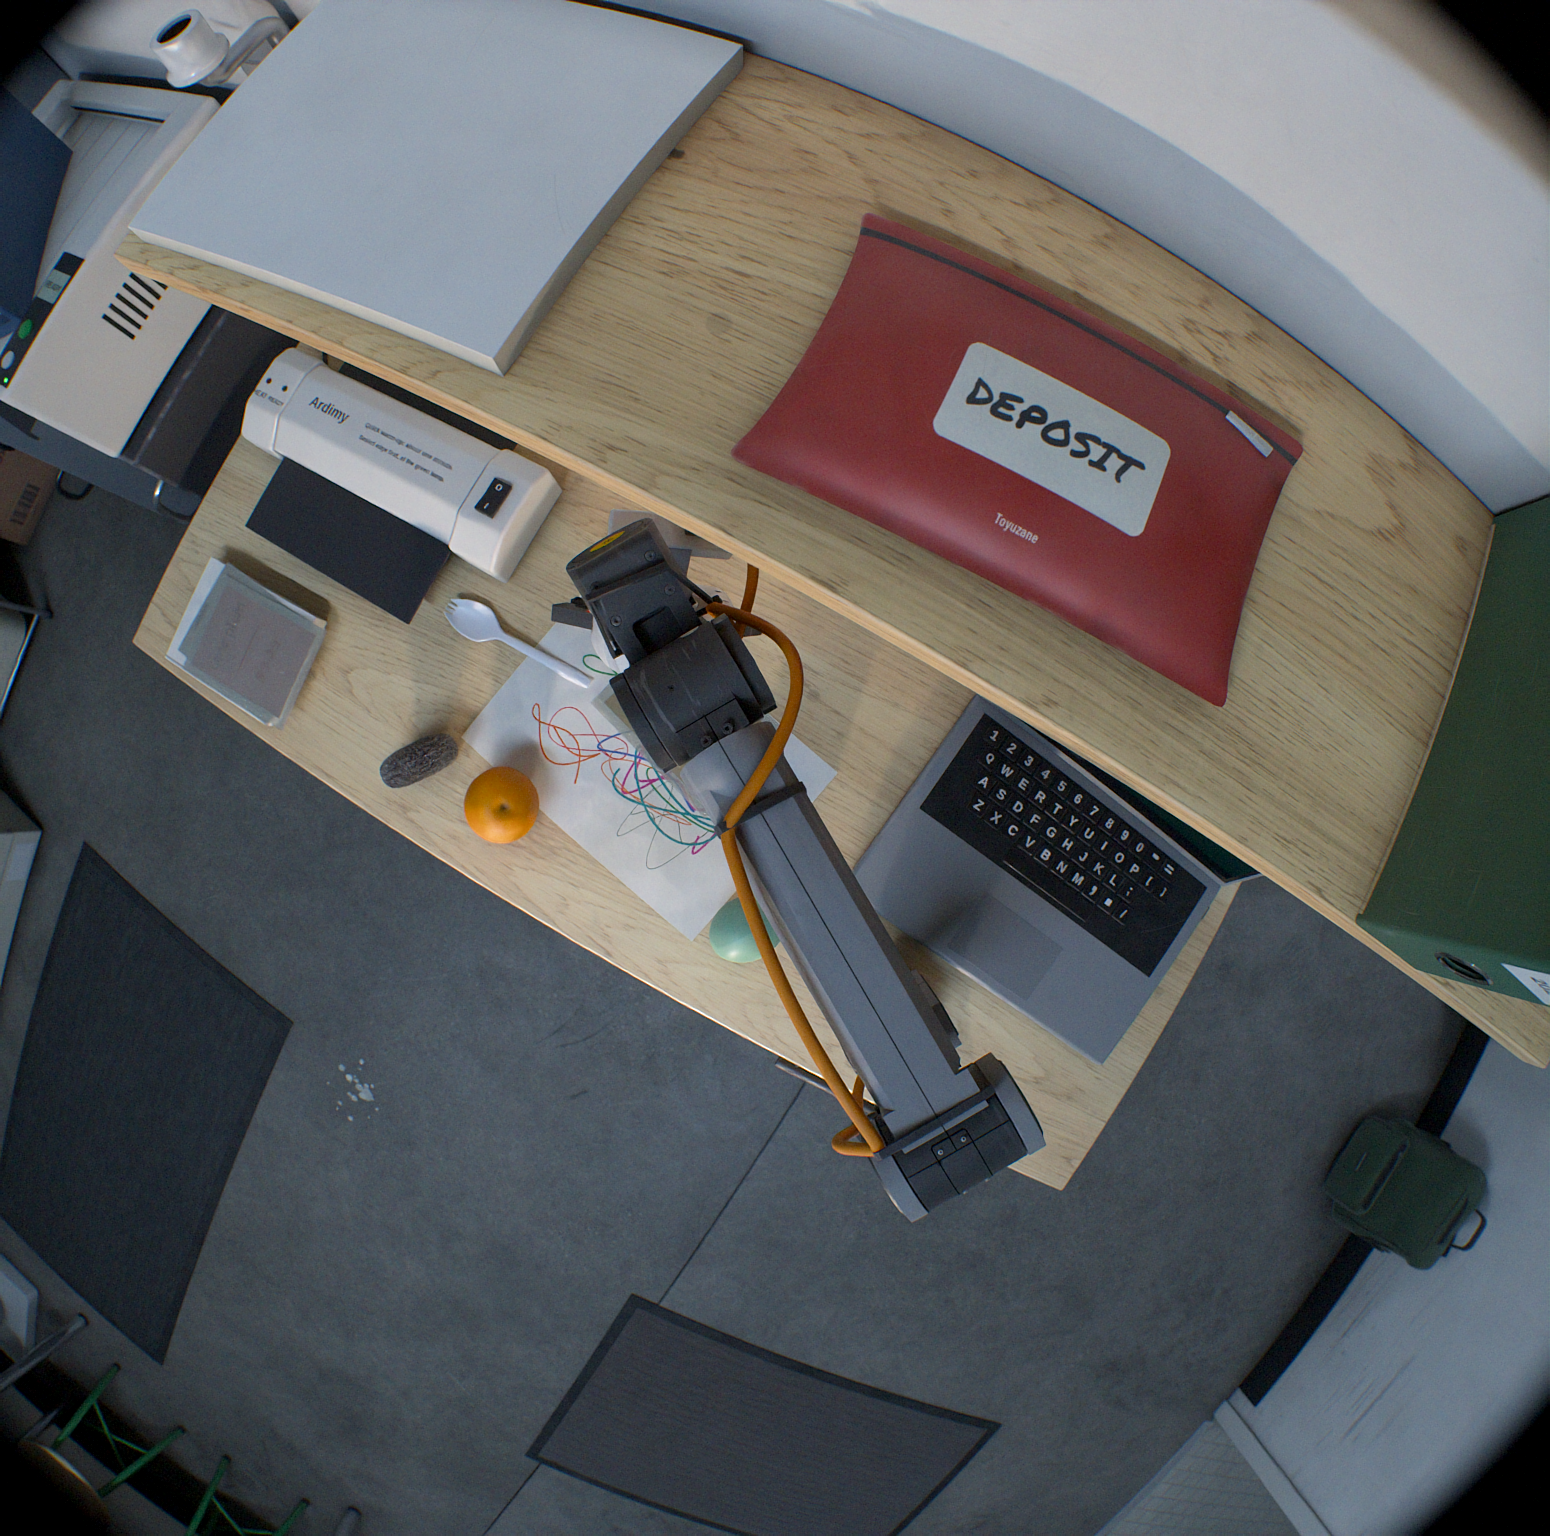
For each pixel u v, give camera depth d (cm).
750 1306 158.1
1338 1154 158.7
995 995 84.7
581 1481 156.9
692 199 36.7
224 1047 158.4
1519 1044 35.9
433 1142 158.6
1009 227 36.7
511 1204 158.4
